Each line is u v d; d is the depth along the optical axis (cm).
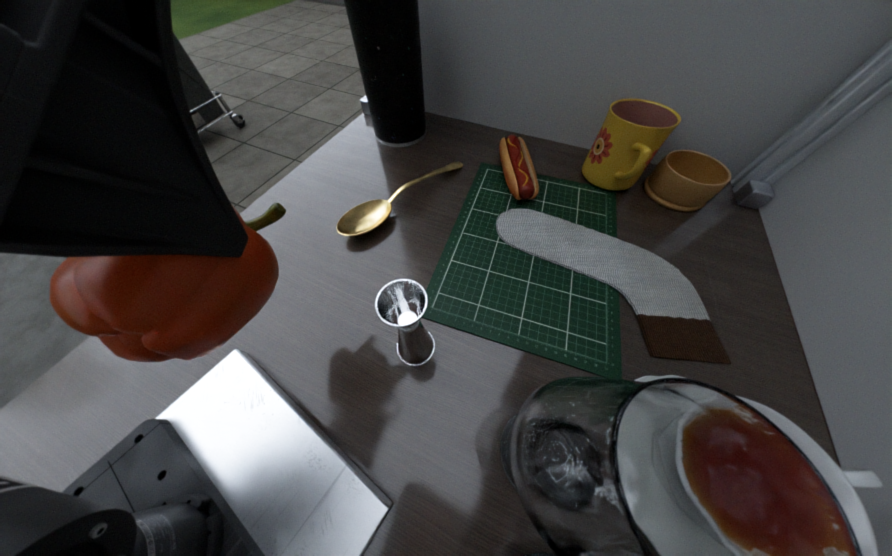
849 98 29.4
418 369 26.3
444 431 23.4
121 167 8.5
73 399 24.7
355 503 19.4
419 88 42.3
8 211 6.9
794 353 27.2
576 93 41.8
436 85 49.7
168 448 20.4
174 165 9.7
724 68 33.4
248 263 14.2
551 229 36.0
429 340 25.5
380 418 23.9
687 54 33.8
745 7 29.3
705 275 32.5
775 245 34.4
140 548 13.7
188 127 9.0
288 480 20.1
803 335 27.8
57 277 10.7
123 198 8.8
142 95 8.3
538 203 39.3
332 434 23.2
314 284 31.7
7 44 5.3
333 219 37.7
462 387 25.4
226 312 13.1
